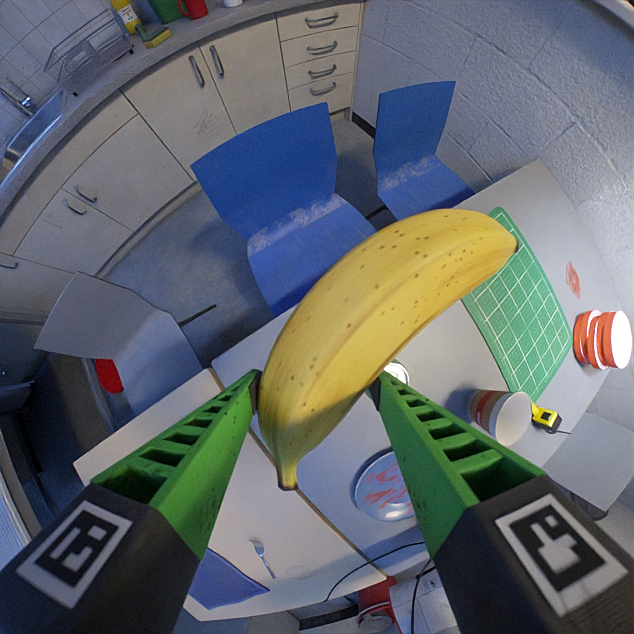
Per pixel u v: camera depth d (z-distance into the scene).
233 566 0.350
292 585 0.343
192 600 0.334
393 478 0.369
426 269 0.070
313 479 0.382
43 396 1.174
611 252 0.366
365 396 0.395
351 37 0.611
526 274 0.399
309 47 0.611
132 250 1.240
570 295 0.390
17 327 0.752
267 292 0.704
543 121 0.356
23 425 1.140
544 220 0.414
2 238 0.429
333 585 0.339
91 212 0.743
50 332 0.398
